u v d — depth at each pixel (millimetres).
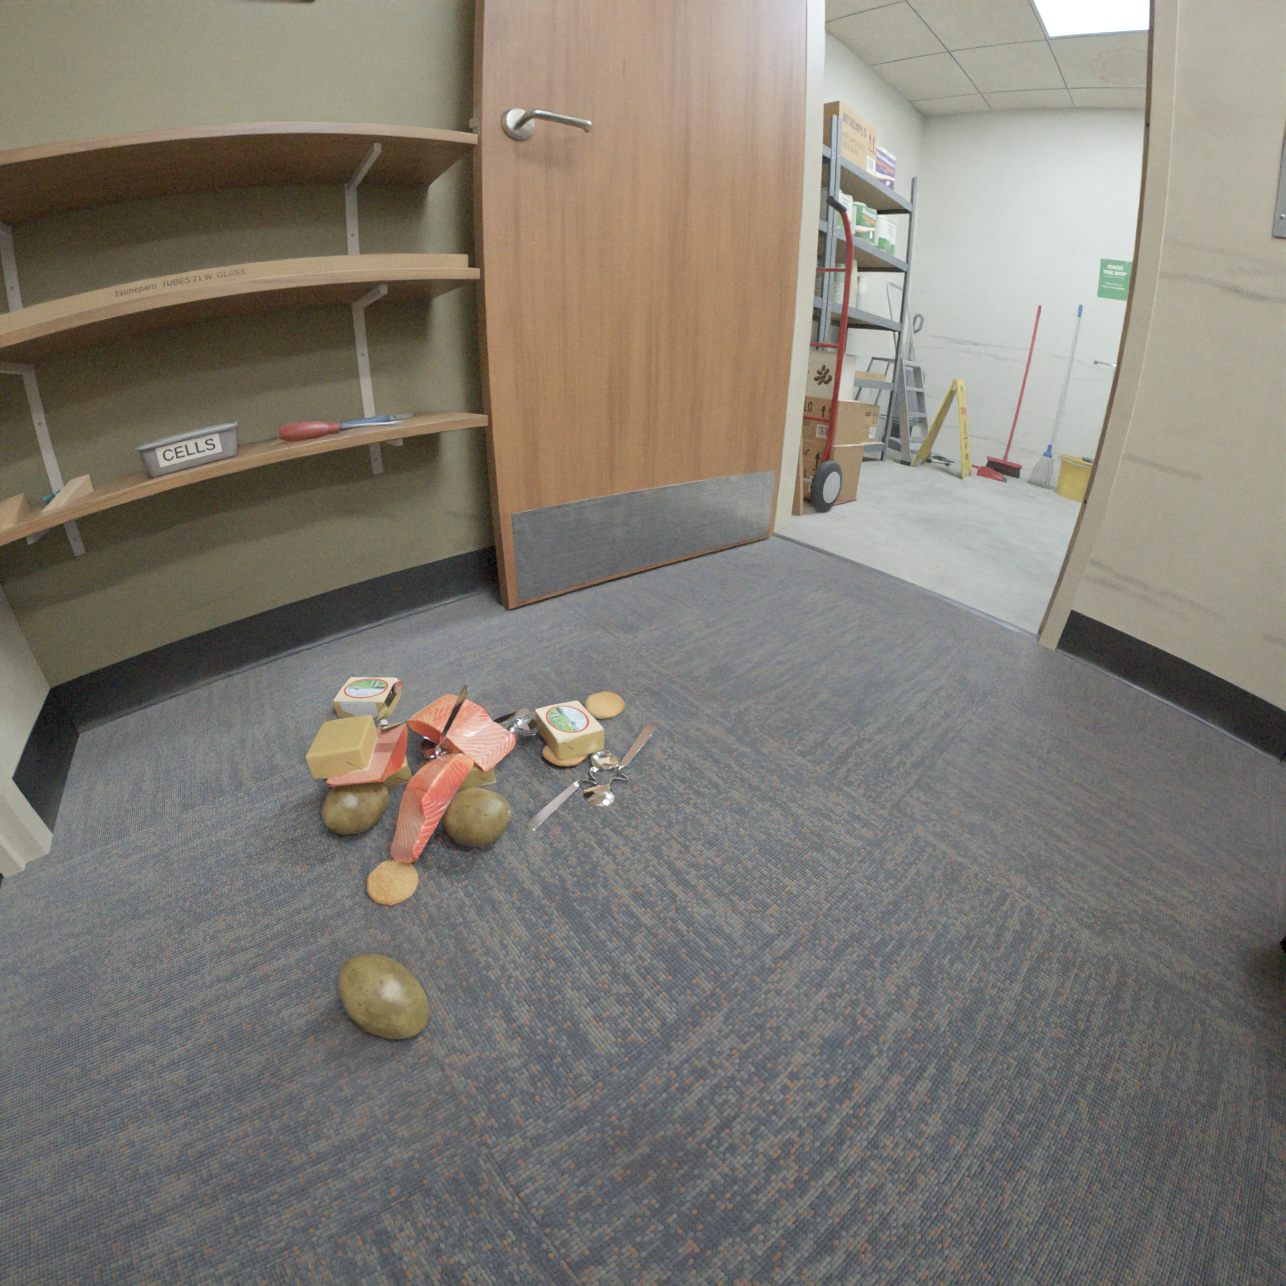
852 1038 411
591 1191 303
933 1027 410
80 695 710
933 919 517
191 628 834
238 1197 245
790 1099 367
